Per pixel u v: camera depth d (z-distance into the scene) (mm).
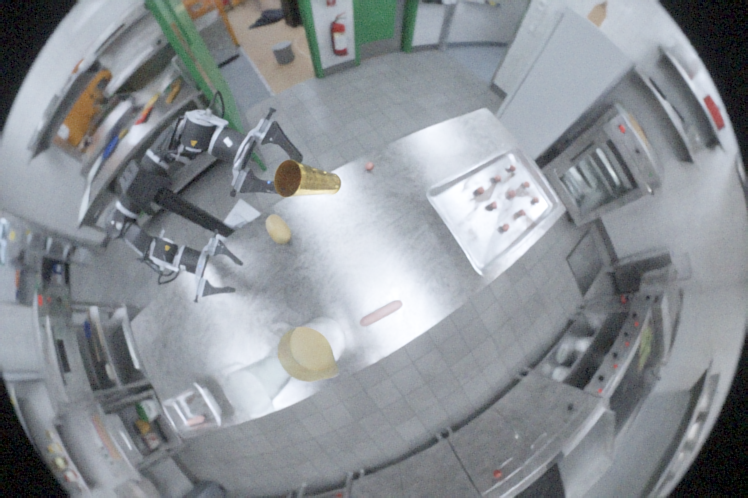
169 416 470
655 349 531
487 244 663
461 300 630
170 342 592
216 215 1647
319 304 630
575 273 1532
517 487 455
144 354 572
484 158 730
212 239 432
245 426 1292
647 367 490
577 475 394
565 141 1513
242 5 3325
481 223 677
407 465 1046
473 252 658
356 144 1763
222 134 265
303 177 333
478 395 1356
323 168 1716
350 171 713
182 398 545
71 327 516
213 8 1299
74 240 1005
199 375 572
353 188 701
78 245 1099
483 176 713
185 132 235
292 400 569
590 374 925
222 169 1742
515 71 1506
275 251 661
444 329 1468
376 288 639
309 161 1732
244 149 298
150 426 995
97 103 964
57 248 1208
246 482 1134
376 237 668
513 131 1627
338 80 1961
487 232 671
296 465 1224
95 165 821
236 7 3336
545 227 677
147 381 1112
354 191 698
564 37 549
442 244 664
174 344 591
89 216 790
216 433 1253
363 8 1318
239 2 3358
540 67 922
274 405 563
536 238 668
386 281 643
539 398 927
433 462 965
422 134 748
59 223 705
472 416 1318
